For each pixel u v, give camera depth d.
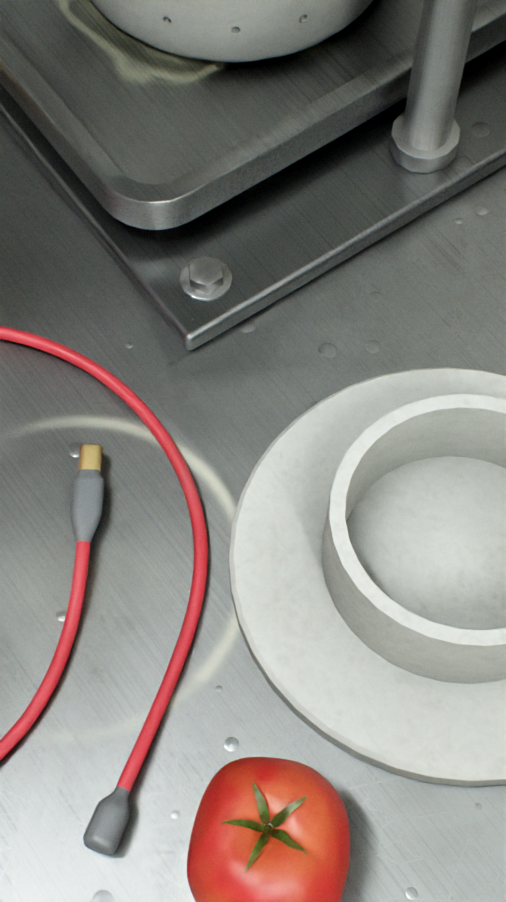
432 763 0.528
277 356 0.623
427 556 0.566
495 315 0.633
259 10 0.648
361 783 0.537
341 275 0.643
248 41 0.663
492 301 0.636
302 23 0.662
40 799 0.534
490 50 0.686
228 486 0.594
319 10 0.660
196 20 0.653
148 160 0.654
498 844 0.527
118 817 0.517
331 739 0.538
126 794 0.525
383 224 0.642
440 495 0.579
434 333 0.629
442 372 0.605
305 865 0.470
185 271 0.627
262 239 0.637
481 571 0.563
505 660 0.524
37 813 0.531
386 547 0.568
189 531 0.584
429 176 0.653
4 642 0.562
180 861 0.523
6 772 0.538
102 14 0.686
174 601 0.570
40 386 0.616
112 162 0.620
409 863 0.523
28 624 0.565
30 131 0.663
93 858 0.524
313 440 0.590
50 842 0.526
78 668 0.557
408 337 0.628
